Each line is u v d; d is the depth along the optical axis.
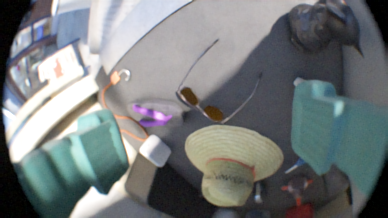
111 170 0.052
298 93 0.059
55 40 1.461
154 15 0.213
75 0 0.410
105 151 0.053
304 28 0.108
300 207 0.537
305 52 0.153
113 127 0.066
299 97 0.057
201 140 0.370
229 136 0.323
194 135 0.382
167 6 0.195
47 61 0.667
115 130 0.067
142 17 0.221
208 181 0.301
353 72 0.089
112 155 0.058
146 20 0.224
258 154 0.310
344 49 0.099
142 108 0.330
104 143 0.054
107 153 0.053
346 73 0.116
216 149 0.350
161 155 0.446
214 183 0.285
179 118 0.321
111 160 0.055
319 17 0.075
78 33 1.052
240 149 0.319
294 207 0.591
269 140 0.299
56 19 0.904
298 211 0.517
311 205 0.484
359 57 0.057
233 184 0.274
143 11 0.211
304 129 0.051
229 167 0.314
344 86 0.134
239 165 0.320
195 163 0.473
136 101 0.366
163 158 0.446
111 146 0.060
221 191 0.264
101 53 0.325
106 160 0.051
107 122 0.062
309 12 0.088
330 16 0.050
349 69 0.102
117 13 0.243
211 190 0.297
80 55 1.299
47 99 0.216
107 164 0.050
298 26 0.116
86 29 0.968
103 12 0.285
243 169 0.313
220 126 0.329
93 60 1.228
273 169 0.348
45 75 0.671
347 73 0.112
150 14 0.213
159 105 0.326
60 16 0.945
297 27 0.119
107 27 0.279
